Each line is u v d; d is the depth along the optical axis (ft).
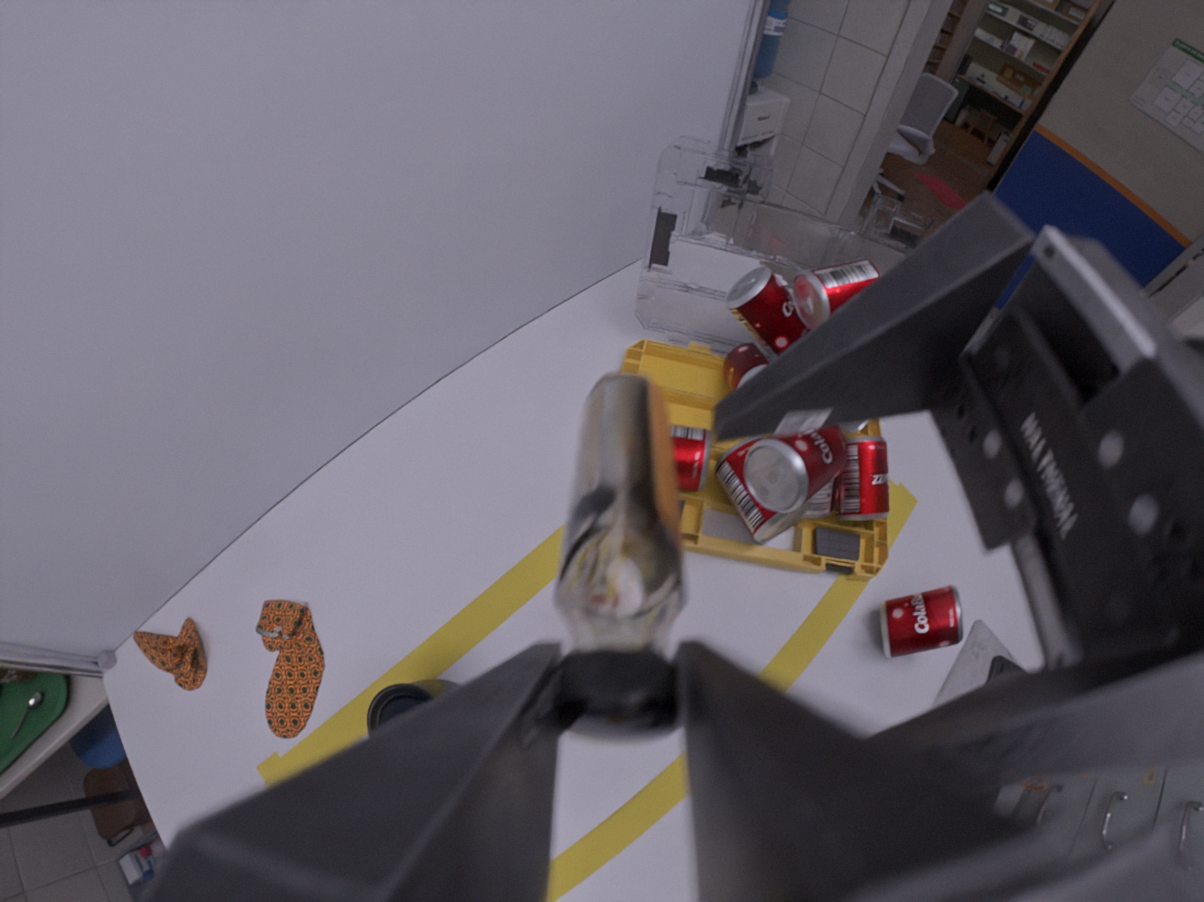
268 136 0.722
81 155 0.431
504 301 1.836
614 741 0.288
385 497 1.617
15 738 1.048
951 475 1.820
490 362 1.937
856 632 1.471
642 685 0.272
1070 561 0.234
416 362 1.702
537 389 1.884
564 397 1.873
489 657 1.382
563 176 1.536
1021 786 1.075
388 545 1.532
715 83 1.618
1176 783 1.312
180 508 1.154
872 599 1.533
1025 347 0.267
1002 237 0.238
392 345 1.545
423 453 1.715
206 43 0.477
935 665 1.398
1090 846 1.531
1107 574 0.197
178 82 0.489
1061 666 0.218
